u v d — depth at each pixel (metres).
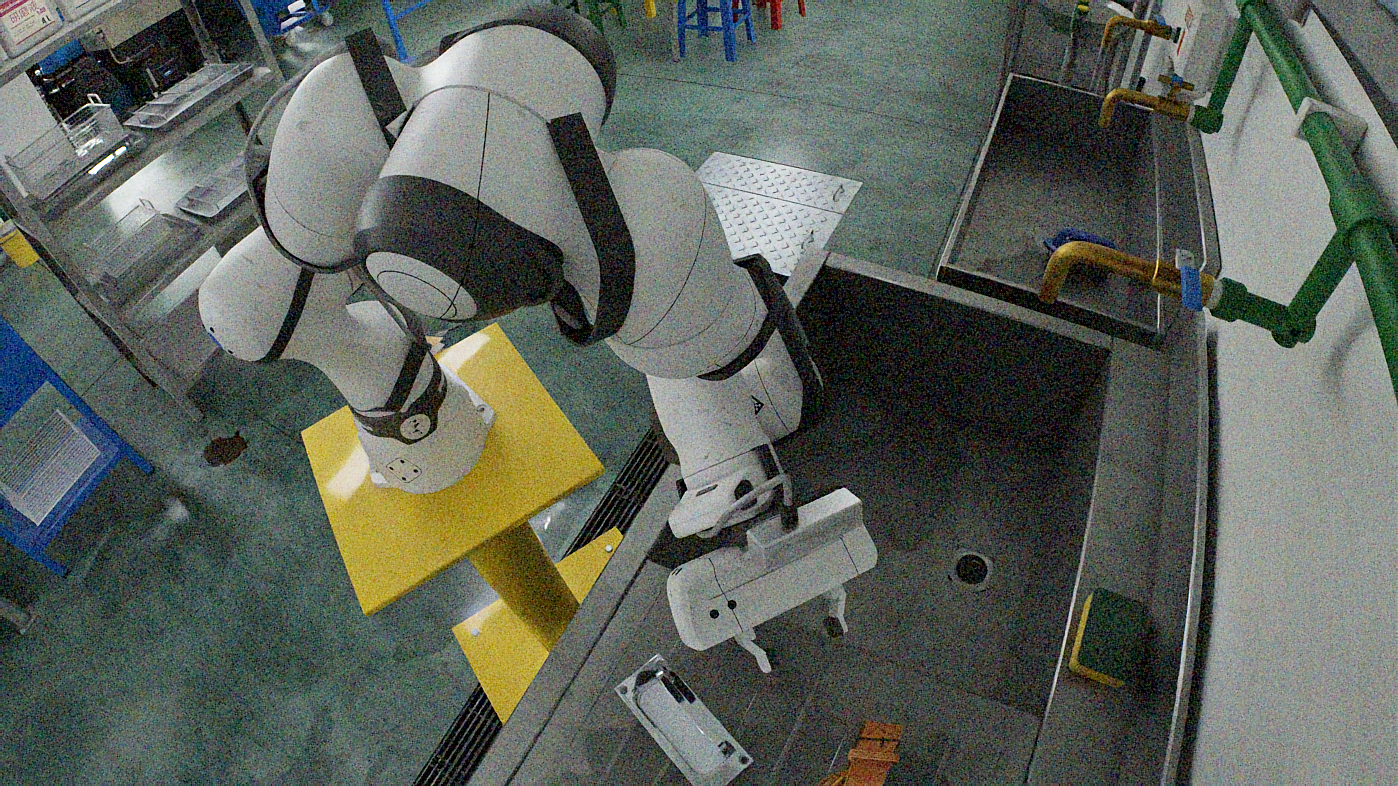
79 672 1.502
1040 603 0.824
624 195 0.371
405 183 0.310
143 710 1.438
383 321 0.659
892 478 1.112
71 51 4.479
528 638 1.553
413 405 0.712
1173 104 0.878
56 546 1.797
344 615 1.622
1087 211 1.441
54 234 1.447
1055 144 1.640
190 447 2.041
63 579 1.711
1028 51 3.045
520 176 0.337
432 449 0.767
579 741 0.631
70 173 1.518
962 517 1.053
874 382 1.215
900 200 2.577
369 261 0.330
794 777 0.595
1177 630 0.565
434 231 0.310
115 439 1.812
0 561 1.762
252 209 2.065
